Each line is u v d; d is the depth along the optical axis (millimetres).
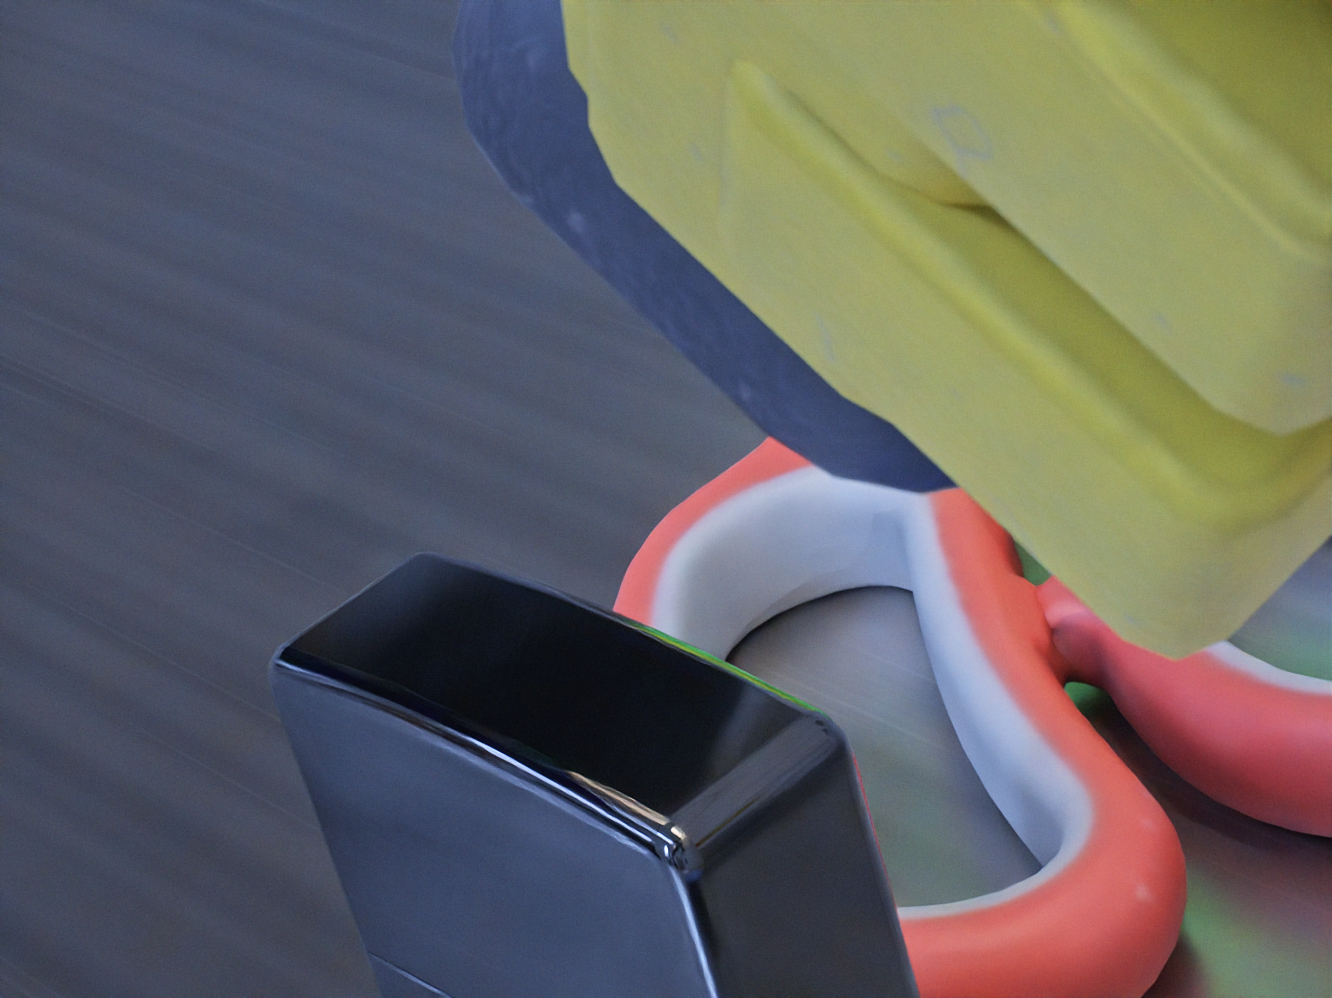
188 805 315
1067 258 54
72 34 454
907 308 61
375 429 359
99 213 412
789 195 61
